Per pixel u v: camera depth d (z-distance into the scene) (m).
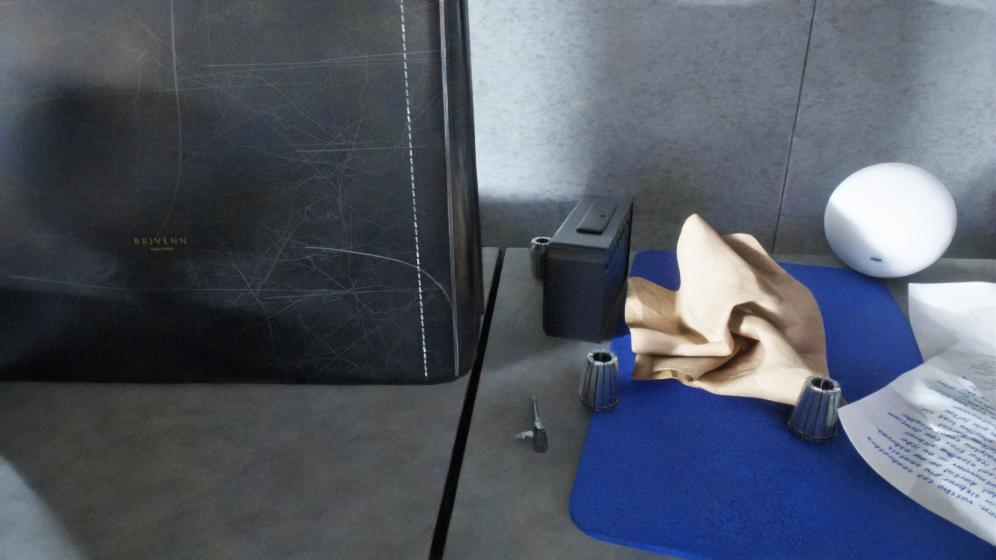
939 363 0.425
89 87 0.336
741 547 0.288
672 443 0.355
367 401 0.402
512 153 0.862
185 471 0.344
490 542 0.298
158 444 0.365
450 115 0.342
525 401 0.400
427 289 0.381
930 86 0.775
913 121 0.794
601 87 0.815
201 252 0.370
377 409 0.395
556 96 0.825
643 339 0.413
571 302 0.446
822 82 0.786
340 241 0.367
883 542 0.288
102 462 0.351
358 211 0.359
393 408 0.395
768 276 0.443
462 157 0.361
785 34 0.768
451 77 0.340
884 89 0.782
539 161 0.862
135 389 0.417
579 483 0.327
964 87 0.772
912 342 0.452
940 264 0.588
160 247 0.368
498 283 0.618
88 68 0.333
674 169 0.849
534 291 0.547
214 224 0.364
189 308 0.385
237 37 0.326
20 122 0.344
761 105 0.805
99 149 0.347
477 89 0.831
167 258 0.371
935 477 0.325
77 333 0.397
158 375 0.409
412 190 0.356
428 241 0.368
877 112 0.794
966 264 0.587
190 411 0.394
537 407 0.385
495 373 0.430
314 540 0.300
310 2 0.319
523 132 0.849
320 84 0.334
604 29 0.786
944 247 0.511
